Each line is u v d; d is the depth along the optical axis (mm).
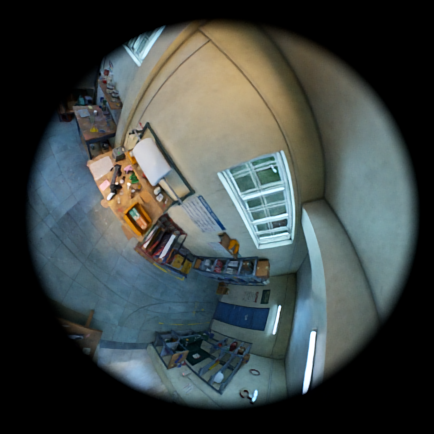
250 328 1367
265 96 245
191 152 766
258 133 519
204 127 569
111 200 634
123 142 636
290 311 1267
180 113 457
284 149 535
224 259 2276
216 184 960
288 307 1432
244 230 1322
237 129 540
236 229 1350
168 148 753
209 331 1577
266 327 1180
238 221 1234
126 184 861
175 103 362
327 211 516
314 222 570
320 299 185
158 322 798
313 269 450
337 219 391
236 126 522
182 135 641
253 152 651
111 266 679
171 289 1669
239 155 703
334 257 267
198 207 1242
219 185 959
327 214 502
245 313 2011
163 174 722
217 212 1222
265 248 1516
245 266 1839
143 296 970
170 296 1535
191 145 713
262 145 584
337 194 360
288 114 295
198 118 504
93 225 535
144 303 882
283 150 545
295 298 1548
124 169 779
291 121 330
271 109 316
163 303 1263
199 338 887
